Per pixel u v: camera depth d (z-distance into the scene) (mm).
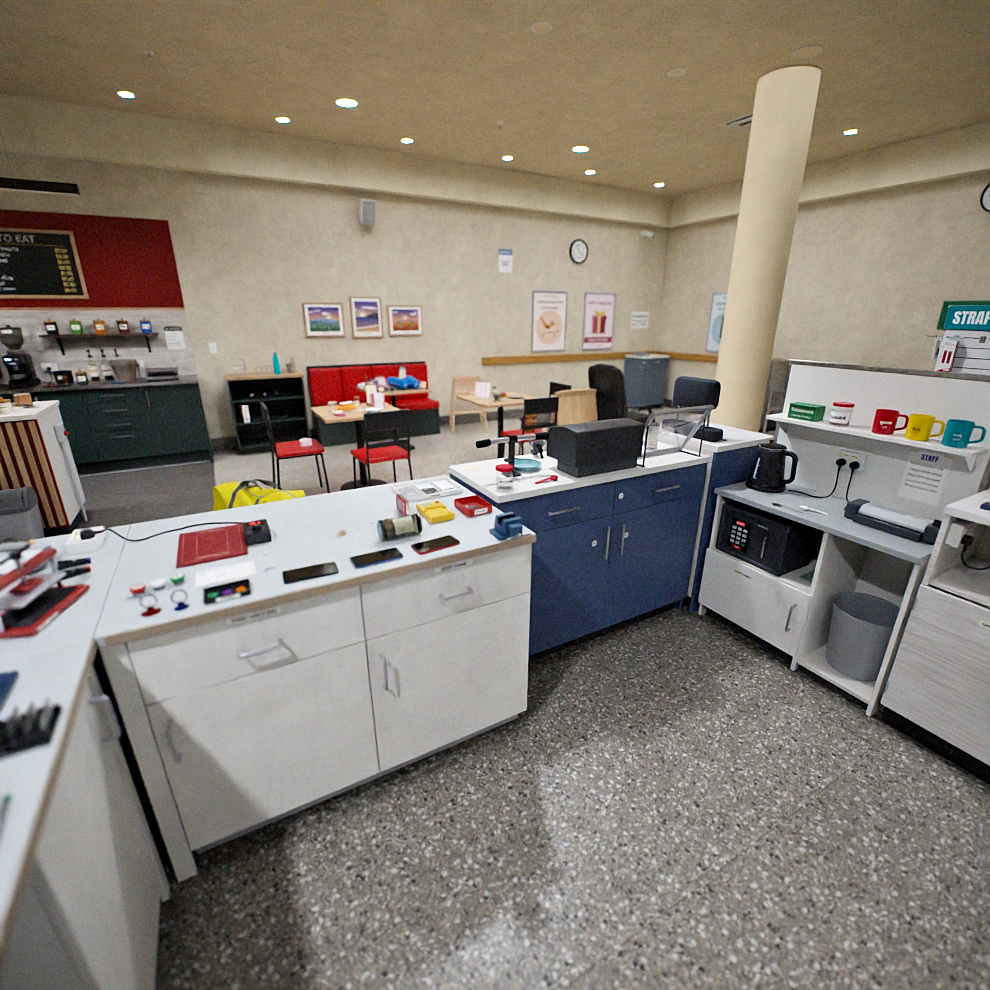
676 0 3018
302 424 6422
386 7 3106
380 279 6392
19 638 1110
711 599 2627
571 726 1991
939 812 1634
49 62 3732
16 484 3371
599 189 7381
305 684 1435
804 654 2308
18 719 860
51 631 1136
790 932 1313
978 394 1866
